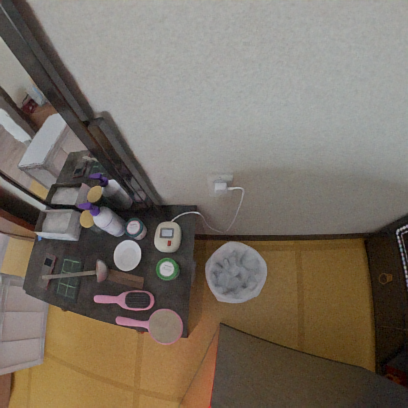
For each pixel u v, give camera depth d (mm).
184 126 362
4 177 477
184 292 563
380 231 771
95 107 317
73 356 875
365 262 894
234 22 181
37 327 901
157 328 512
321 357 708
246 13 168
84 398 747
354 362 665
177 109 324
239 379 295
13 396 723
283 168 455
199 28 192
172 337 496
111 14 170
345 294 846
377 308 705
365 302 797
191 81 270
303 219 751
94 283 608
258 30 186
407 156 324
